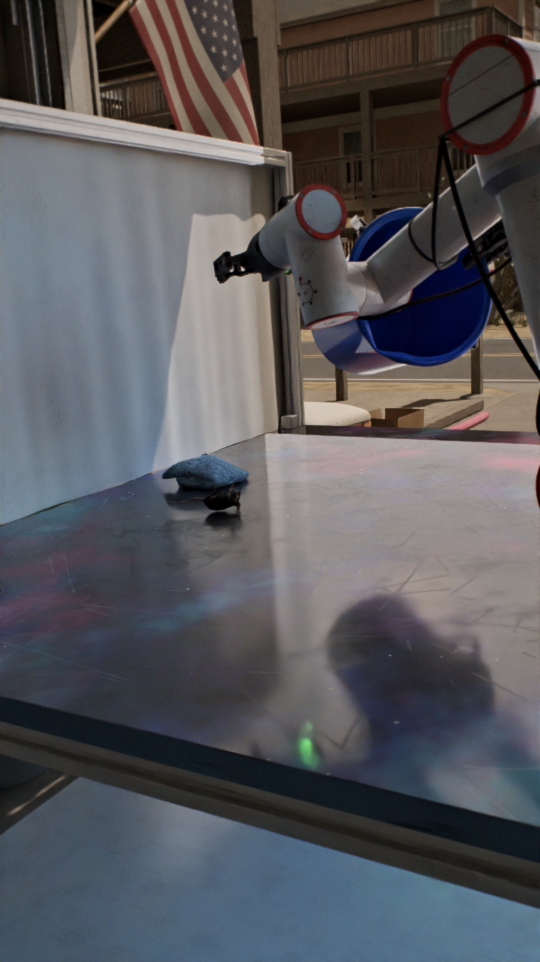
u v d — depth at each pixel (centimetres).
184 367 219.0
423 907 140.4
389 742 83.4
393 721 87.2
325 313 125.6
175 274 213.7
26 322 174.0
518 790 74.5
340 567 134.1
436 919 137.6
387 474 193.9
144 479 203.4
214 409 231.3
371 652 103.4
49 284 178.2
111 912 143.4
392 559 136.4
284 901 143.6
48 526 167.5
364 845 79.4
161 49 336.0
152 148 200.5
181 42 347.2
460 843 74.5
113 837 163.0
